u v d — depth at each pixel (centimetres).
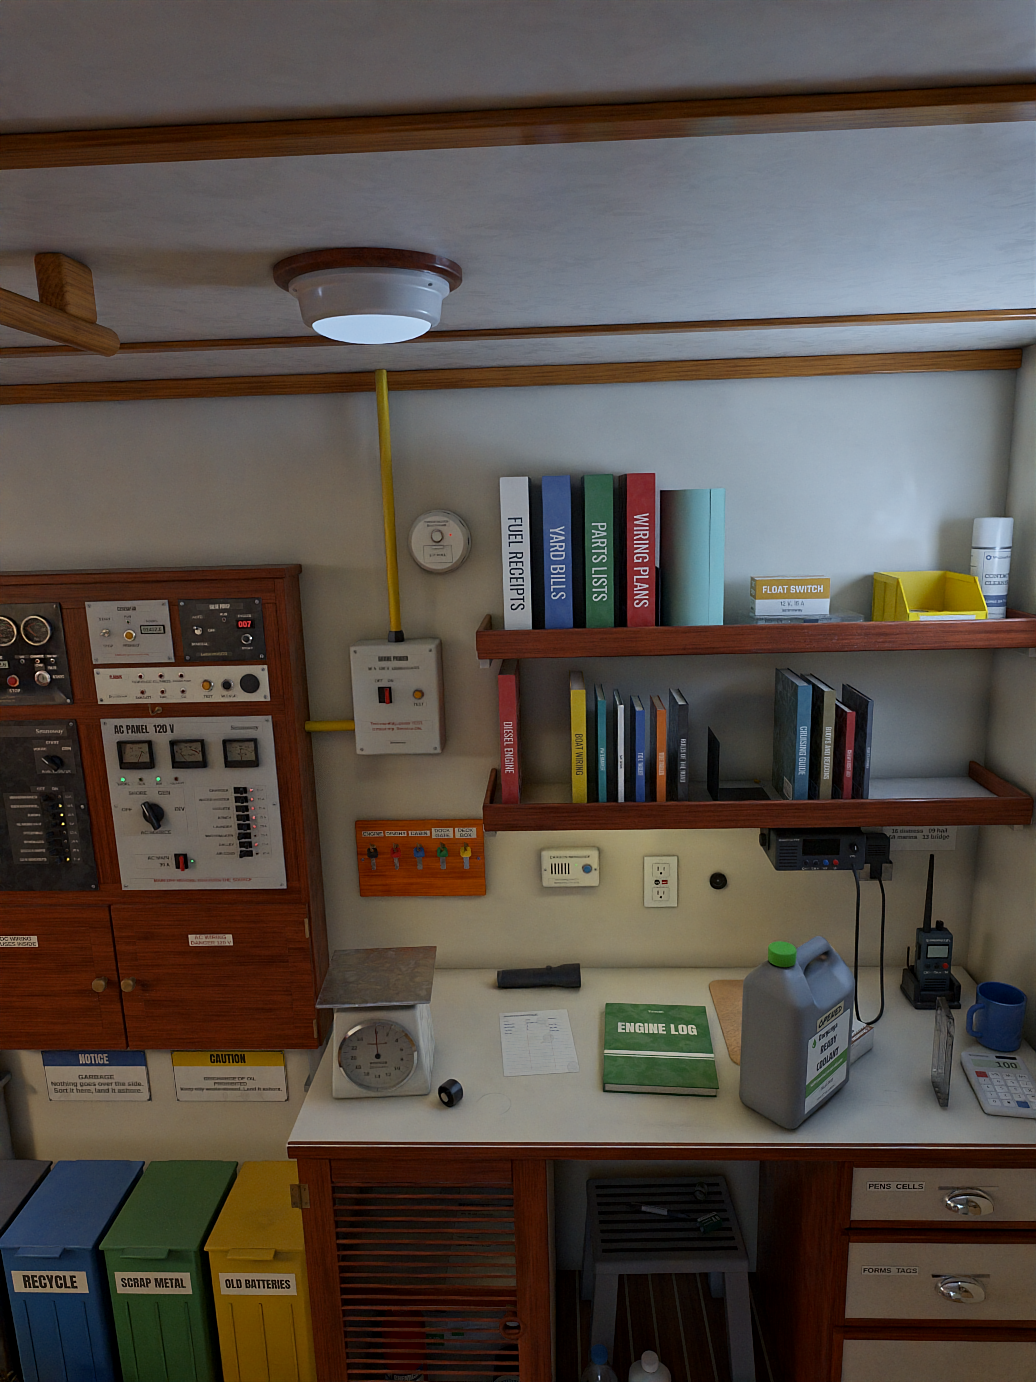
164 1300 177.2
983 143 64.5
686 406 169.8
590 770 185.7
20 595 171.9
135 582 170.5
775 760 177.6
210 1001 186.5
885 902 189.1
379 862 190.4
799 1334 170.5
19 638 173.3
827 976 148.2
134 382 171.3
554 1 44.3
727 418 170.0
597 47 49.0
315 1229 148.9
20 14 44.1
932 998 175.7
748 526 174.0
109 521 178.9
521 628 158.6
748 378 167.7
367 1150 143.1
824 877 188.5
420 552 174.1
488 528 176.1
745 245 89.6
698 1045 163.4
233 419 173.7
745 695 181.0
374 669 174.3
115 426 174.9
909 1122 144.6
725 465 171.8
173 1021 187.8
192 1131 207.8
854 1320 148.4
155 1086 205.7
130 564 180.5
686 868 189.3
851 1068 158.5
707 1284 206.6
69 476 177.3
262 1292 175.8
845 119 57.1
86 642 173.4
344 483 175.4
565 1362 189.1
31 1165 197.0
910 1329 149.5
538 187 71.0
